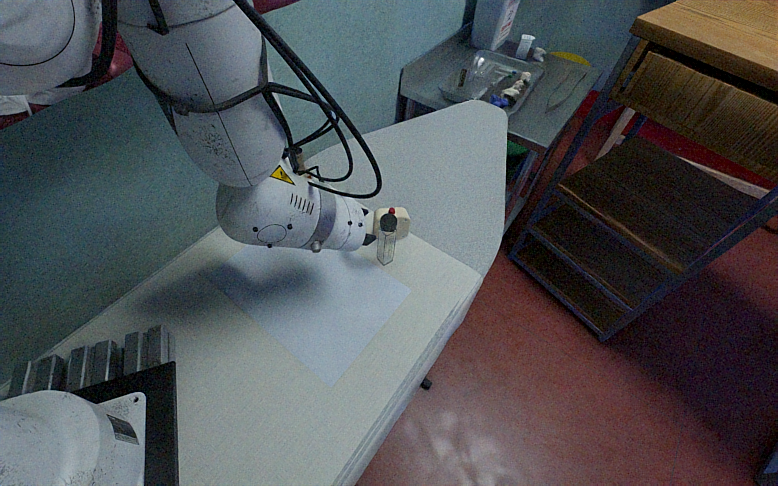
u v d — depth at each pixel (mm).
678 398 1275
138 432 347
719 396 1283
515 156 1509
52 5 137
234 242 553
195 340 458
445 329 479
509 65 1058
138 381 380
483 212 605
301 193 356
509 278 1562
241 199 322
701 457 1165
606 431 1204
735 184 1667
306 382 430
